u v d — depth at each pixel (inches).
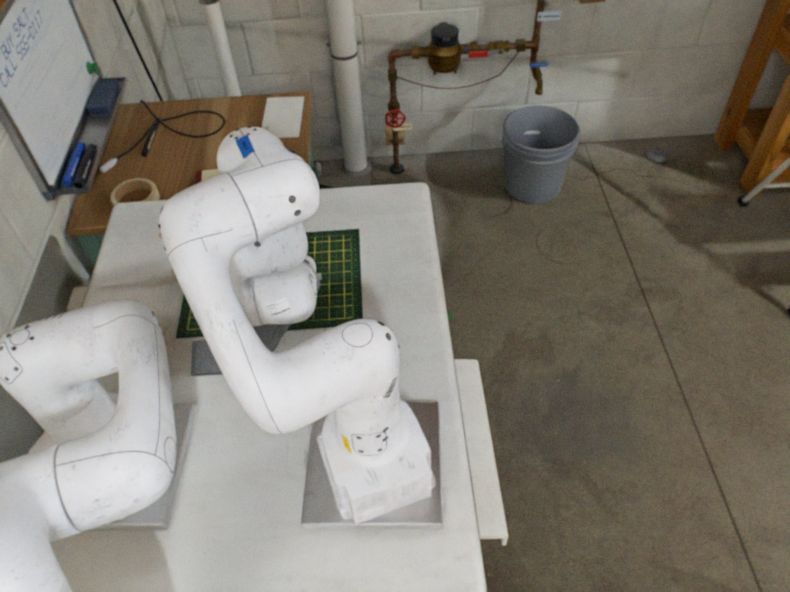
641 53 96.96
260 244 33.28
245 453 37.53
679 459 72.75
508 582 65.10
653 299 87.13
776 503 69.30
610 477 71.67
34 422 49.07
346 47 89.00
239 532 34.65
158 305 44.68
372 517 34.10
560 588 64.59
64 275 55.33
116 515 23.28
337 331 28.08
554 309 86.57
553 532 68.08
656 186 101.12
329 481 35.55
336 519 34.22
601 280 89.49
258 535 34.52
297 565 33.49
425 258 46.68
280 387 26.36
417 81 97.79
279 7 88.17
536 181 95.62
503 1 89.63
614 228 95.67
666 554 66.34
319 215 49.82
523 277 90.25
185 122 64.54
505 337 83.95
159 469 23.55
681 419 75.85
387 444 32.42
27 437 48.01
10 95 48.10
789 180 97.18
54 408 29.85
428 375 40.48
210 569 33.50
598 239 94.37
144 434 23.69
